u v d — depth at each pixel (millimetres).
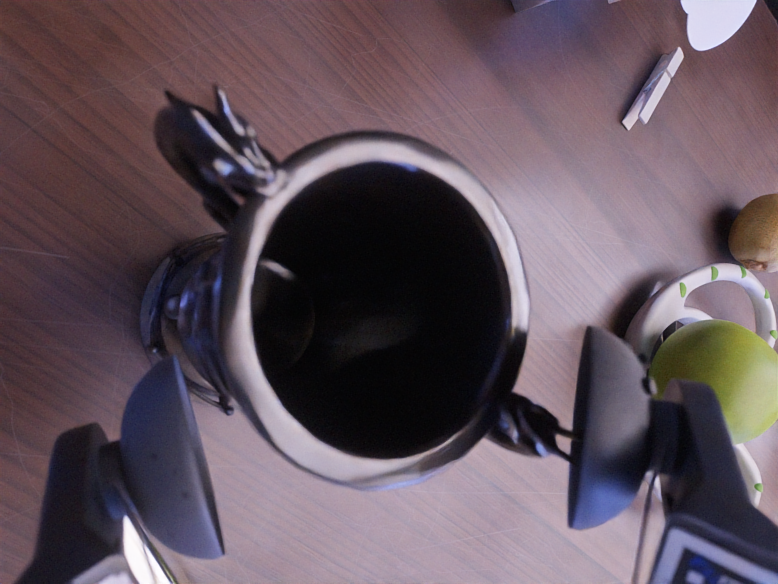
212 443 210
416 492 252
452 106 276
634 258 337
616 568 313
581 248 315
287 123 233
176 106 80
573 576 296
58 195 190
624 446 88
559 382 300
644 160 348
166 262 203
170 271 203
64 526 76
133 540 175
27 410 182
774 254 356
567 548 295
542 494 289
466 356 118
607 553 310
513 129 295
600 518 93
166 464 86
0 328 180
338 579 231
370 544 239
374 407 128
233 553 211
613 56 340
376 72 256
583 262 315
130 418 92
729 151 396
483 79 287
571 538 297
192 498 86
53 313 187
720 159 390
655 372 298
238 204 105
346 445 95
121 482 94
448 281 126
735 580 71
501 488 276
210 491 119
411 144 99
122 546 97
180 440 87
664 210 355
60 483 84
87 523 79
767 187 419
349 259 160
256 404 83
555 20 316
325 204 124
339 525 233
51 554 72
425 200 112
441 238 120
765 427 278
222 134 79
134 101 204
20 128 186
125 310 198
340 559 232
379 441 103
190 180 99
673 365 287
